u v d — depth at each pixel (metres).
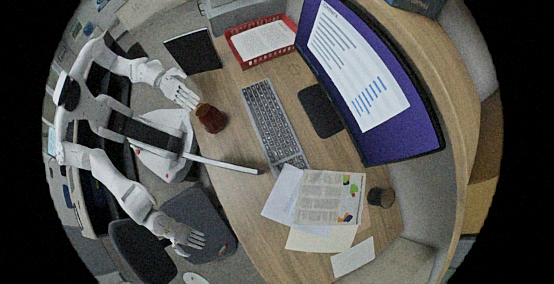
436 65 0.076
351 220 0.519
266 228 0.525
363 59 0.312
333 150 0.599
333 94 0.493
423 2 0.075
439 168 0.281
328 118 0.619
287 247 0.502
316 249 0.494
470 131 0.061
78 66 0.175
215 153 0.597
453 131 0.071
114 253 0.860
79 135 0.710
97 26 1.010
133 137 0.665
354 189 0.554
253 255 0.493
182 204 0.771
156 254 0.500
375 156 0.400
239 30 0.724
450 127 0.074
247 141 0.609
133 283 0.701
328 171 0.571
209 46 0.543
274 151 0.578
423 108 0.205
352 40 0.312
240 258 1.090
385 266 0.386
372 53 0.277
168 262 0.528
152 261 0.431
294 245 0.503
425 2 0.074
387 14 0.093
